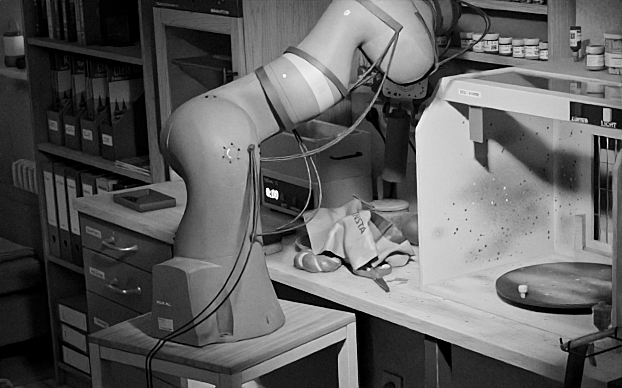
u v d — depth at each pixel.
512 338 3.008
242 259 2.938
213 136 2.843
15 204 5.529
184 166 2.872
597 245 3.447
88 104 4.927
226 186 2.862
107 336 2.987
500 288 3.201
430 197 3.297
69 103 5.075
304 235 3.719
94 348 2.999
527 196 3.478
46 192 5.174
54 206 5.146
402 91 3.560
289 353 2.929
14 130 6.051
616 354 2.900
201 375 2.844
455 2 3.355
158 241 3.982
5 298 5.366
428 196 3.293
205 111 2.871
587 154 3.418
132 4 4.820
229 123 2.861
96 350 2.997
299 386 4.278
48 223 5.208
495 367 4.017
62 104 5.085
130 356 2.946
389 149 3.651
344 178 3.907
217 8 4.075
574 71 3.300
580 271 3.304
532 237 3.512
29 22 5.047
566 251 3.530
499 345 2.971
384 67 3.025
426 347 3.167
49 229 5.211
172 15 4.261
